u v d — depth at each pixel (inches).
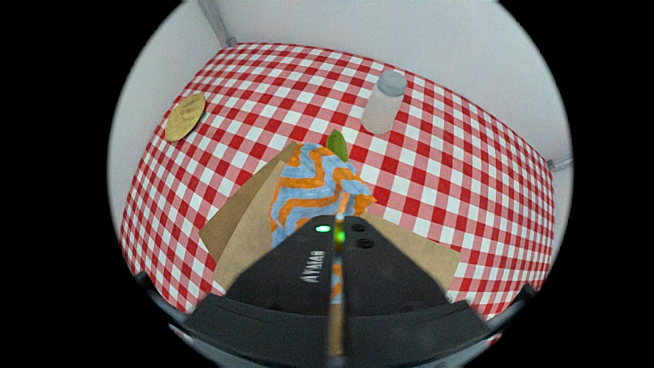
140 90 6.95
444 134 11.03
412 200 9.38
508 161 10.73
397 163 10.09
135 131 7.96
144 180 8.73
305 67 12.66
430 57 10.75
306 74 12.34
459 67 10.15
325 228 3.15
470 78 10.47
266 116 10.87
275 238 7.20
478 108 12.43
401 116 11.28
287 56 13.25
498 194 9.67
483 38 6.64
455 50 8.95
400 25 9.15
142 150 9.42
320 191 7.43
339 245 3.42
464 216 9.11
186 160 9.58
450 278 7.71
